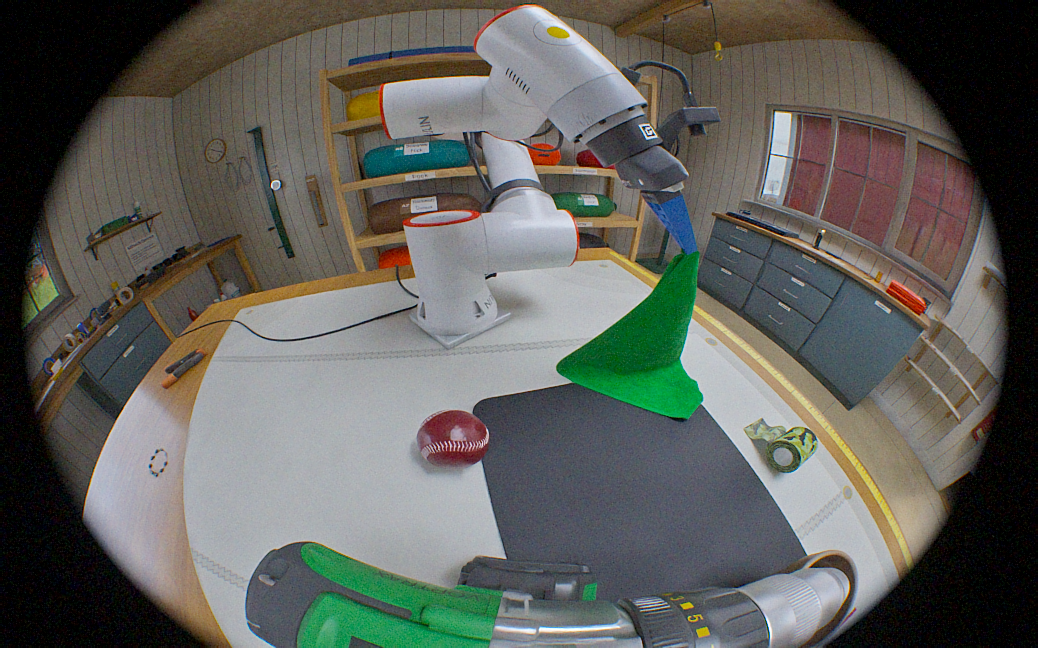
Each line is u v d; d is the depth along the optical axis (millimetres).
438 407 335
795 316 1295
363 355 423
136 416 193
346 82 1079
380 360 413
